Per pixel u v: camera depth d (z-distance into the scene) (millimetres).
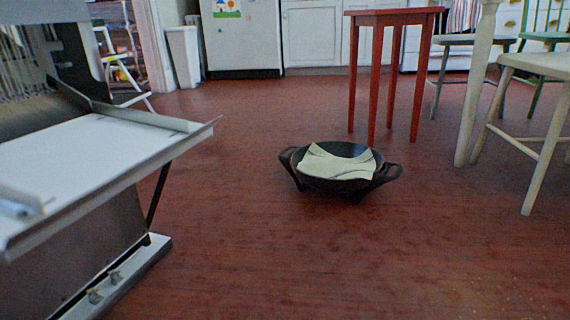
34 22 556
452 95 2355
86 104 682
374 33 1310
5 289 557
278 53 3132
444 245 884
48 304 635
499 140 1540
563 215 976
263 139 1711
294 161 1192
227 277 817
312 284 782
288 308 721
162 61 2828
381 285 768
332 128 1817
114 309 740
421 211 1037
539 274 769
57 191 417
